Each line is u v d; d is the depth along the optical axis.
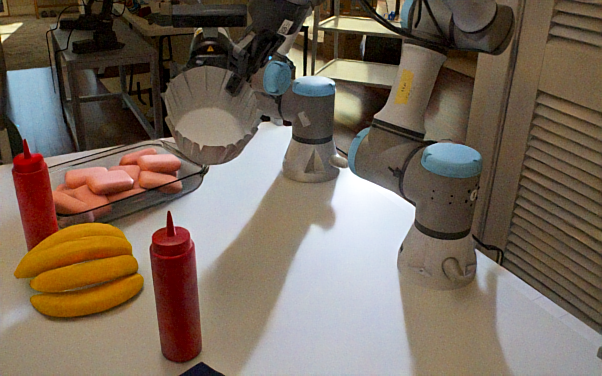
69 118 3.638
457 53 5.895
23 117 4.053
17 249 0.952
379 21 0.834
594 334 0.785
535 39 1.417
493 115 1.578
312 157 1.199
